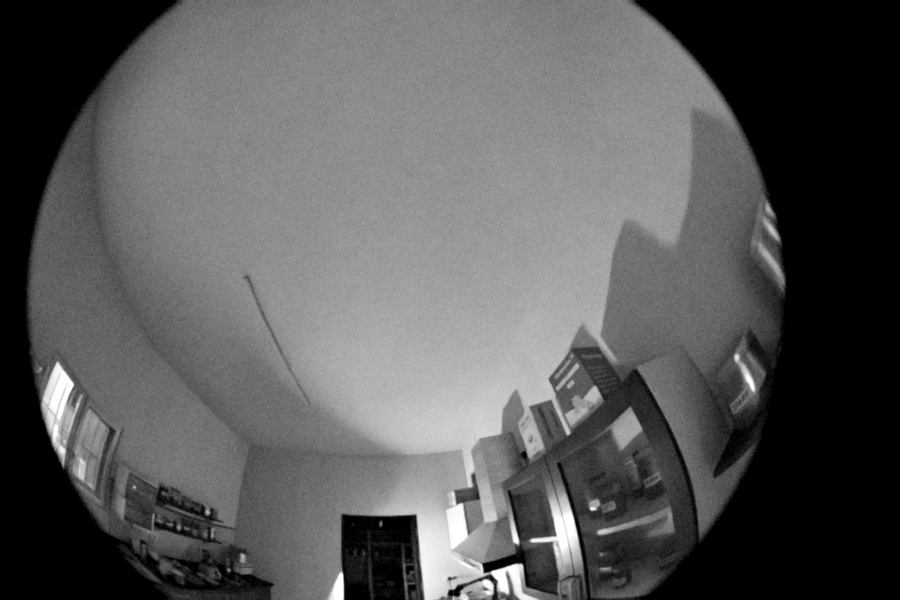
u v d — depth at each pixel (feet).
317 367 4.766
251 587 2.040
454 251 3.377
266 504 6.173
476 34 1.445
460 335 4.431
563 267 3.032
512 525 2.121
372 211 2.948
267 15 0.883
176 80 1.028
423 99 2.092
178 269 3.046
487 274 3.647
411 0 1.086
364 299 3.786
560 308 3.171
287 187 2.617
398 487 7.543
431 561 4.852
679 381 0.805
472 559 2.162
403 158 2.553
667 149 0.823
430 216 3.041
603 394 1.548
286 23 1.098
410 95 2.054
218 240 2.891
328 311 3.883
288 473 7.596
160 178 1.992
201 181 2.278
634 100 0.898
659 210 1.205
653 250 1.393
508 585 2.485
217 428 6.455
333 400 5.612
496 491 3.487
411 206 2.943
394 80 1.918
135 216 2.174
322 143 2.337
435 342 4.495
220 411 6.336
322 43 1.459
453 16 1.267
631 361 1.737
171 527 1.829
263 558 3.985
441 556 5.009
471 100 2.090
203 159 2.088
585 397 1.725
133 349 3.286
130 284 2.972
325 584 3.673
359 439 7.337
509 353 4.917
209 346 4.275
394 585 6.860
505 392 5.142
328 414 6.097
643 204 1.399
